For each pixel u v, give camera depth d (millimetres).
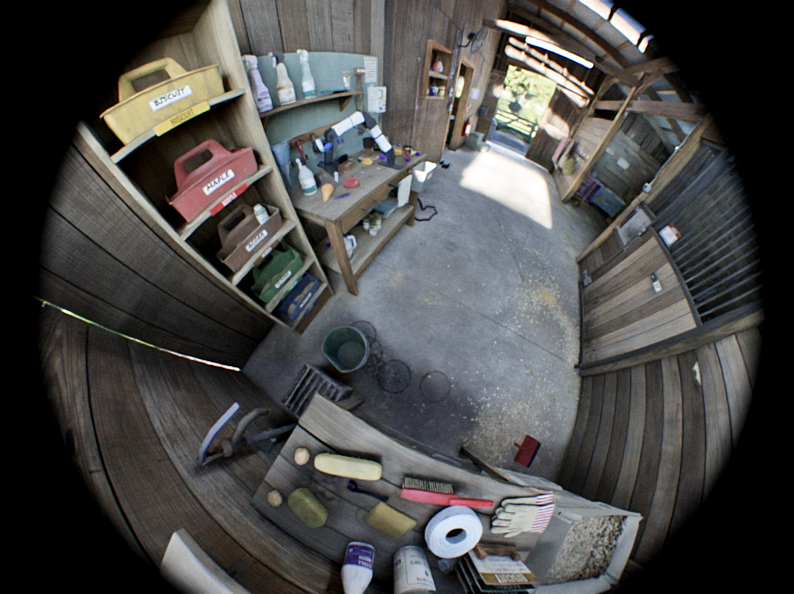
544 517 266
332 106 782
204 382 666
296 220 832
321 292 1397
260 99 393
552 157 3491
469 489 371
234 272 674
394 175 1068
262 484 326
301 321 1337
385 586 175
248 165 467
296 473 367
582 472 702
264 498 302
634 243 983
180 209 324
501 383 1316
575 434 1010
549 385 1296
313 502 310
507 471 892
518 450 1046
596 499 447
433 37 792
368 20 397
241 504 256
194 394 525
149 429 199
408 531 297
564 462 922
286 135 692
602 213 3462
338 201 886
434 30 716
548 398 1241
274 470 358
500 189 2808
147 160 203
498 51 1937
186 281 596
